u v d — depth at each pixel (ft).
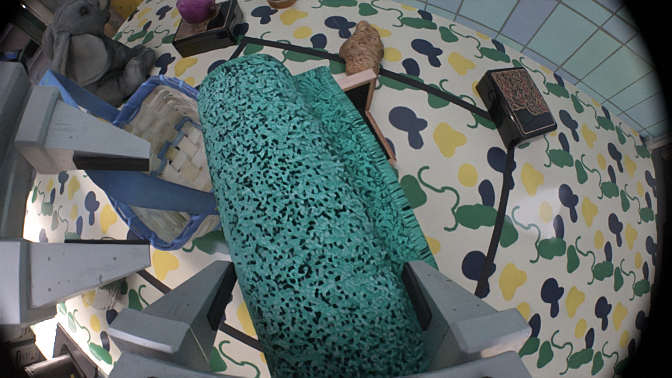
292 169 0.352
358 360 0.243
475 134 1.065
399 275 0.379
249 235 0.321
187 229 0.689
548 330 0.799
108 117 0.738
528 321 0.829
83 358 0.832
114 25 3.638
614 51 0.718
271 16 1.341
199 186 1.095
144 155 0.263
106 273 0.191
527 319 0.833
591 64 0.886
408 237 0.401
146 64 1.266
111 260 0.199
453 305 0.228
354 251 0.305
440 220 0.988
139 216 0.779
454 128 1.079
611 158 0.959
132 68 1.112
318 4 1.340
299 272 0.291
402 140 1.082
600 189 0.927
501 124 1.013
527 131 0.894
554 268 0.872
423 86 1.141
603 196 0.915
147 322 0.179
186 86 0.762
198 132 1.122
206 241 1.040
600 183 0.935
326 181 0.347
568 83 1.104
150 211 0.837
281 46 1.263
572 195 0.943
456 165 1.037
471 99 1.110
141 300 0.989
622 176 0.923
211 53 1.303
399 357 0.246
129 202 0.354
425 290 0.267
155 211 0.855
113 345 0.930
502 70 0.977
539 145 1.025
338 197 0.338
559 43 0.930
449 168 1.037
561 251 0.886
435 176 1.034
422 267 0.316
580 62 0.930
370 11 1.296
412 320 0.287
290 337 0.264
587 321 0.767
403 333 0.264
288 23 1.310
